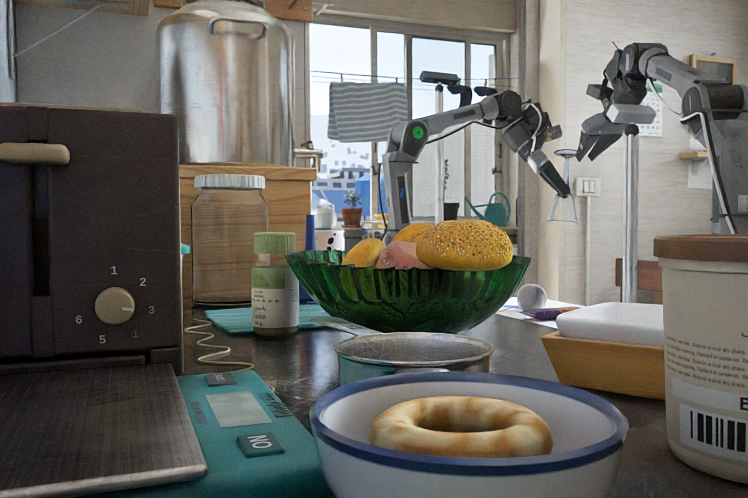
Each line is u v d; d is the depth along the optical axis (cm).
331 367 52.2
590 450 19.2
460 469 18.3
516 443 21.2
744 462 28.4
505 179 477.8
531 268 278.9
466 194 467.9
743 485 28.7
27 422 29.2
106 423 29.0
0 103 40.9
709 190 293.6
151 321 43.1
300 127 144.6
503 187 479.5
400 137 147.4
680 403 30.9
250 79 102.9
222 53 101.4
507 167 478.1
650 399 42.5
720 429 29.0
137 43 132.2
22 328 40.5
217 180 88.7
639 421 37.9
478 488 18.3
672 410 31.6
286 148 108.8
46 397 33.4
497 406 25.2
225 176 88.5
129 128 42.2
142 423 29.0
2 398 33.2
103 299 41.0
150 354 43.3
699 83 108.8
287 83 109.0
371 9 428.7
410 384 28.4
